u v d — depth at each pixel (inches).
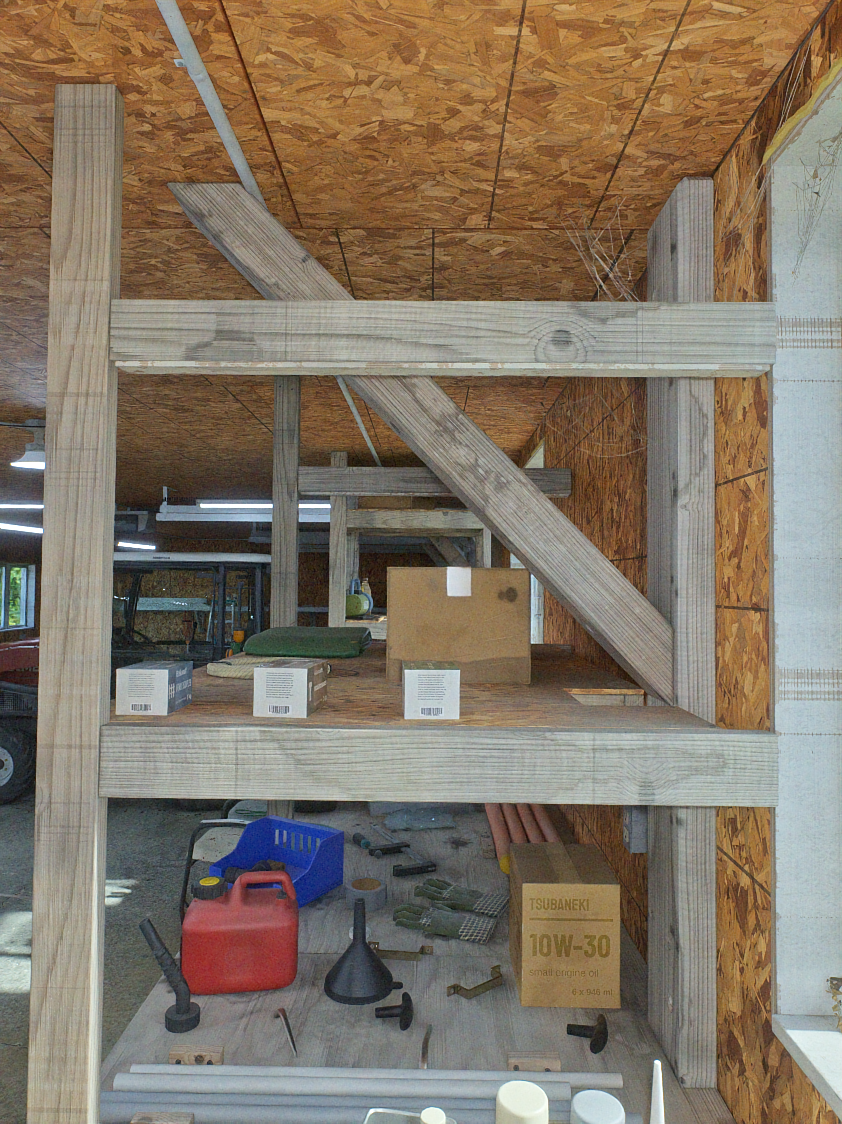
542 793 40.72
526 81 42.19
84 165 42.31
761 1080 42.70
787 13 37.00
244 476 201.99
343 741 40.97
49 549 41.58
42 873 40.96
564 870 60.58
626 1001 58.74
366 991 58.19
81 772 41.12
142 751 41.11
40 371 101.99
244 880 61.27
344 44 39.43
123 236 61.70
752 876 44.13
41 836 41.03
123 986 132.21
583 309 41.61
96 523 41.59
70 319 42.01
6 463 183.42
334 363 41.67
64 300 42.06
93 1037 40.90
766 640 42.59
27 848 199.53
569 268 67.07
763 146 43.59
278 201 55.71
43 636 41.42
